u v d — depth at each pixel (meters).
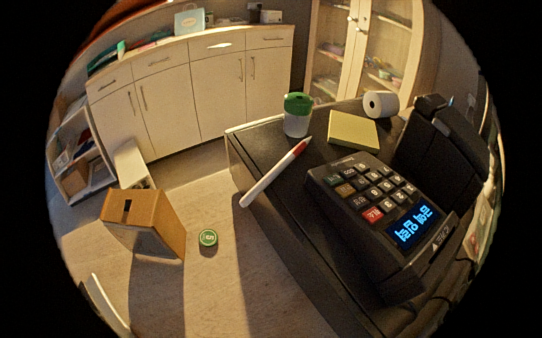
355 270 0.172
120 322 0.144
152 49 0.842
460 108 0.756
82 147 0.936
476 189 0.149
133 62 0.829
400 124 0.351
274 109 1.624
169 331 0.178
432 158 0.217
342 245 0.191
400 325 0.119
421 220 0.150
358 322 0.135
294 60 1.834
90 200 1.122
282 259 0.266
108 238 0.261
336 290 0.159
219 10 1.170
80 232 0.247
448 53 0.644
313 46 1.243
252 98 1.455
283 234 0.225
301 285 0.237
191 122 1.327
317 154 0.278
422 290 0.097
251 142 0.288
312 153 0.278
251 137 0.296
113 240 0.262
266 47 1.223
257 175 0.249
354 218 0.168
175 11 0.993
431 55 0.683
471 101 0.608
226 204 0.337
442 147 0.196
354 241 0.173
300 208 0.220
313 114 0.345
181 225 0.277
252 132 0.303
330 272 0.172
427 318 0.170
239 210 0.331
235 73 1.255
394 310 0.135
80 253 0.213
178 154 1.506
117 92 0.880
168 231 0.226
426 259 0.111
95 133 0.931
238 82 1.312
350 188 0.192
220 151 1.542
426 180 0.235
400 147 0.265
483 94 0.273
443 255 0.110
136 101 1.002
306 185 0.231
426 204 0.165
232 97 1.368
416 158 0.243
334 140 0.290
